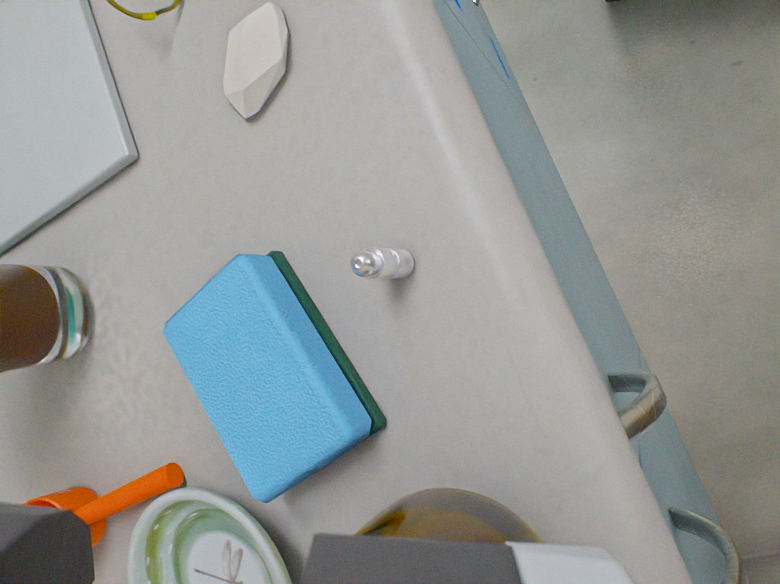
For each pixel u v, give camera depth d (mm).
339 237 228
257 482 215
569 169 1029
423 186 211
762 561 914
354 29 220
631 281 994
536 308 199
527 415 199
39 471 320
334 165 227
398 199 216
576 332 204
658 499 365
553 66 1031
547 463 197
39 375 315
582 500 193
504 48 1067
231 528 248
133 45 271
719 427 948
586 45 1005
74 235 296
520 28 1052
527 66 1051
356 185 224
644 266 984
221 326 218
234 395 217
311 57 229
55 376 309
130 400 285
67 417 307
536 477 199
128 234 279
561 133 1031
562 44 1022
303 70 231
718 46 920
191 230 261
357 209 224
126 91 275
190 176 260
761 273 912
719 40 919
